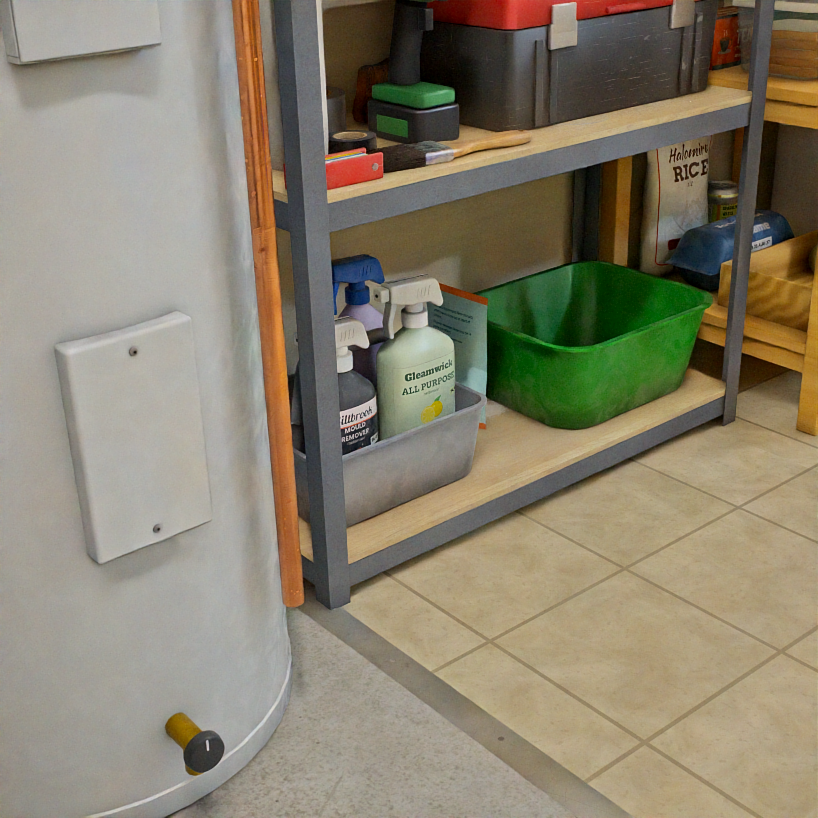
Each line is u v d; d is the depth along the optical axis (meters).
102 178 0.909
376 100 1.489
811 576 1.495
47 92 0.864
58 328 0.931
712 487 1.703
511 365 1.759
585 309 1.999
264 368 1.083
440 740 1.244
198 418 1.016
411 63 1.453
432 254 1.850
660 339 1.757
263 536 1.182
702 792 1.166
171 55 0.927
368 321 1.618
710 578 1.497
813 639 1.379
